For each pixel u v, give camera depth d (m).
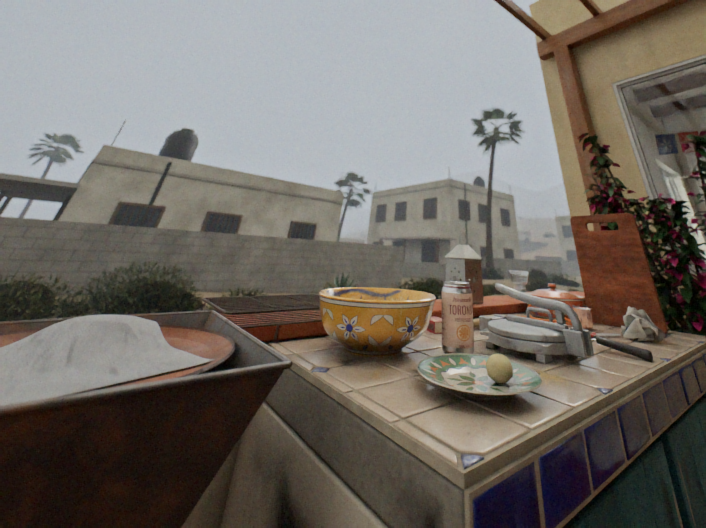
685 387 0.637
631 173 1.843
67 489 0.225
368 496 0.346
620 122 1.992
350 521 0.350
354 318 0.571
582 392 0.472
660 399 0.556
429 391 0.448
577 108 2.092
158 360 0.353
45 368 0.312
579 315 0.935
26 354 0.332
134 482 0.247
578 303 1.073
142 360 0.351
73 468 0.227
